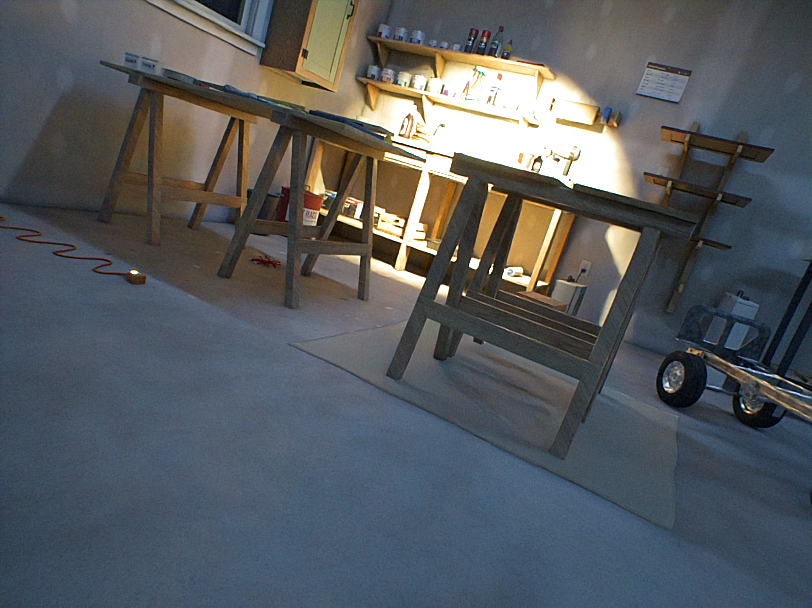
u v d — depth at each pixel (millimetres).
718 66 3312
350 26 3492
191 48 2889
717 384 2912
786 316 3135
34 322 1320
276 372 1462
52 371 1123
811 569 1279
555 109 3622
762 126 3239
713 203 3258
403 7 4207
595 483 1373
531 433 1574
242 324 1755
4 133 2300
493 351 2367
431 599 814
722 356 2484
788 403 1860
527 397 1885
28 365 1118
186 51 2870
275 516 894
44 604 635
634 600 953
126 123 2727
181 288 1935
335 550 857
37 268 1693
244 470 992
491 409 1666
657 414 2158
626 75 3546
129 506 813
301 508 934
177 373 1287
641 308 3630
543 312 2244
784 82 3181
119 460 911
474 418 1553
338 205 2602
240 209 2877
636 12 3486
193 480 920
